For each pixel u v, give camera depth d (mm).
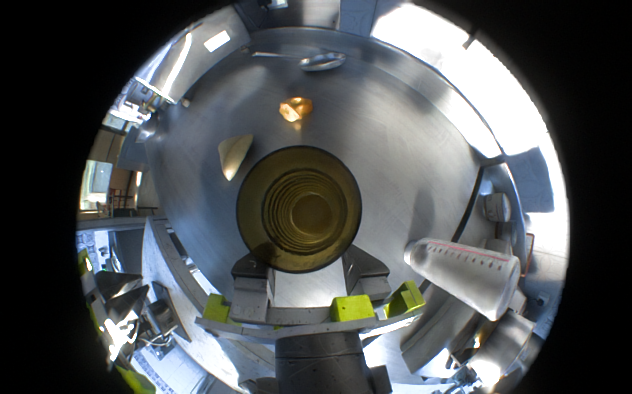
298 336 56
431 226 191
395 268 199
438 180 183
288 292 208
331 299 206
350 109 177
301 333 56
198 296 208
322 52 155
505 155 102
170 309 181
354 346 56
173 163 195
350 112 178
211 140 189
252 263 88
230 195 197
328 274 203
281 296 209
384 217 193
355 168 188
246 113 182
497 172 134
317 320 73
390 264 198
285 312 74
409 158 182
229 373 203
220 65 155
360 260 107
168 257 194
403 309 79
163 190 202
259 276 80
